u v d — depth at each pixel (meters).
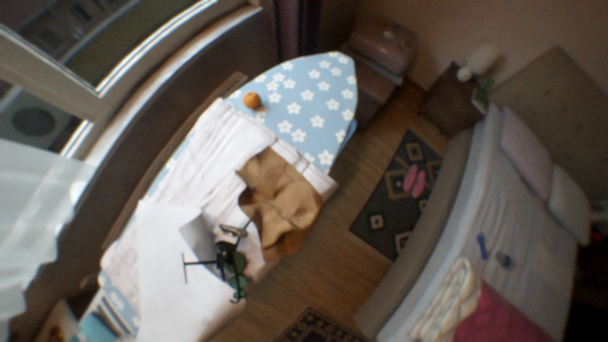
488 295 0.494
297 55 0.785
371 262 1.190
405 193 1.320
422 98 1.590
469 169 0.950
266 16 0.653
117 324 0.310
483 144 0.857
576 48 0.411
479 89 0.997
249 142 0.462
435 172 1.374
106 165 0.435
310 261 1.191
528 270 0.616
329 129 0.478
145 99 0.444
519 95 0.771
